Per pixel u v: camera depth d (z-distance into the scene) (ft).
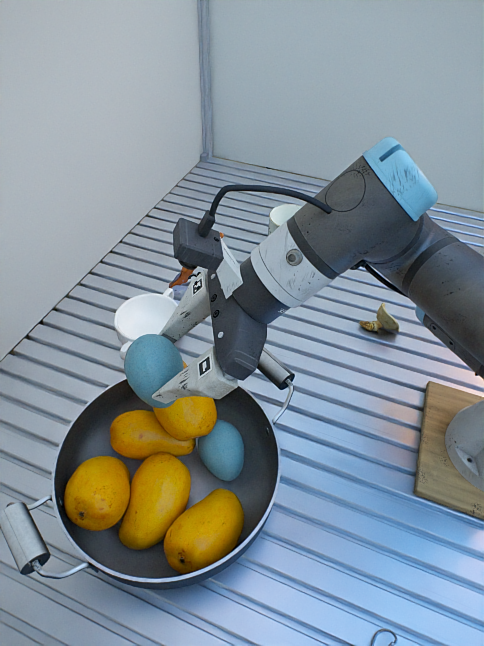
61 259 2.543
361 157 1.049
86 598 1.579
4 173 2.005
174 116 3.285
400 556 1.727
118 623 1.542
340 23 2.951
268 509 1.527
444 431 2.030
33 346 2.389
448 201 3.476
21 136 2.036
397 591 1.650
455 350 1.789
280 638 1.510
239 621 1.541
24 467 1.918
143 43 2.690
